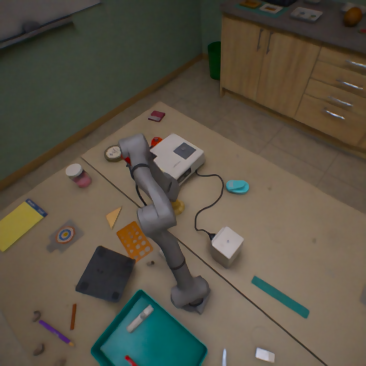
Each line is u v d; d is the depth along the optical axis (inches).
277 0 69.33
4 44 57.00
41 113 74.54
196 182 41.65
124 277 29.42
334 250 34.03
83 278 26.33
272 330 28.68
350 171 77.51
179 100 102.02
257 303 30.41
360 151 78.40
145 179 18.58
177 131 49.28
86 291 26.21
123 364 27.14
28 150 77.56
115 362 27.27
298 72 71.37
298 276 32.15
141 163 19.78
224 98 101.85
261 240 35.22
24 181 79.28
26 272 33.57
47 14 61.99
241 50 79.18
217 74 106.99
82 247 35.44
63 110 79.52
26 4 57.76
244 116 94.75
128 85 94.70
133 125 50.77
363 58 58.06
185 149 41.07
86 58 76.27
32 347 28.44
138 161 20.28
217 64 102.57
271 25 65.71
